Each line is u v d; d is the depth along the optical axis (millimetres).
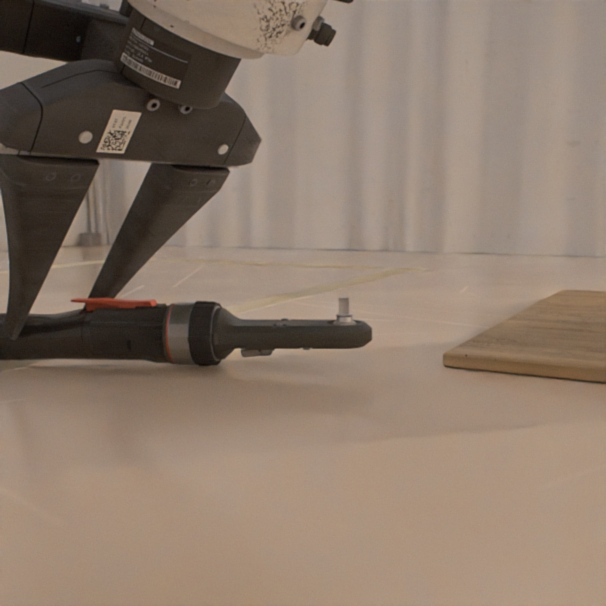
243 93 1338
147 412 316
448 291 710
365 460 256
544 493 226
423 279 816
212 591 171
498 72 1129
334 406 322
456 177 1173
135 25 304
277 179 1341
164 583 175
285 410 317
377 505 218
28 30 321
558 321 485
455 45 1139
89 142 314
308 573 179
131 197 1494
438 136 1178
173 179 370
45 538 199
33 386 362
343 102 1260
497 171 1152
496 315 564
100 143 317
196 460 257
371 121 1231
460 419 302
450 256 1127
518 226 1136
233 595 169
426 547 192
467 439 277
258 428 292
